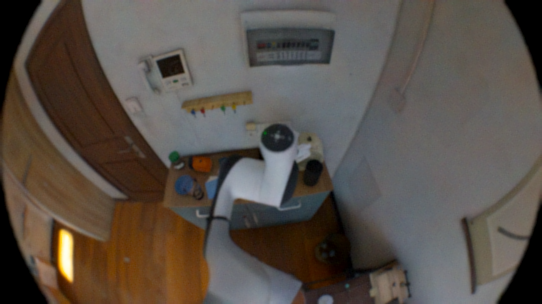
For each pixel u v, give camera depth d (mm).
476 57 190
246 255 261
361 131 1057
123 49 454
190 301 1013
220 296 187
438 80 401
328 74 744
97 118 666
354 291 586
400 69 600
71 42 265
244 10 480
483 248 149
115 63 484
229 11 474
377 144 894
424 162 539
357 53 657
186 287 1102
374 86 816
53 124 496
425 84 475
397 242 681
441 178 440
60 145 677
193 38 527
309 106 892
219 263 233
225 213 319
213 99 737
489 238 138
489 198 189
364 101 900
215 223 294
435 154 474
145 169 1143
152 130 847
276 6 482
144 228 1425
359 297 558
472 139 284
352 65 709
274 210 1087
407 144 645
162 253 1286
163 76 597
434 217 455
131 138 857
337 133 1104
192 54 578
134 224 1434
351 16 515
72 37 251
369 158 991
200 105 723
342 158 1377
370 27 549
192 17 459
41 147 442
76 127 642
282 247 1404
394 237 714
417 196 577
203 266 1261
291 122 970
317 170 829
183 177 950
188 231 1468
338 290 603
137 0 323
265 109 871
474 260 169
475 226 225
